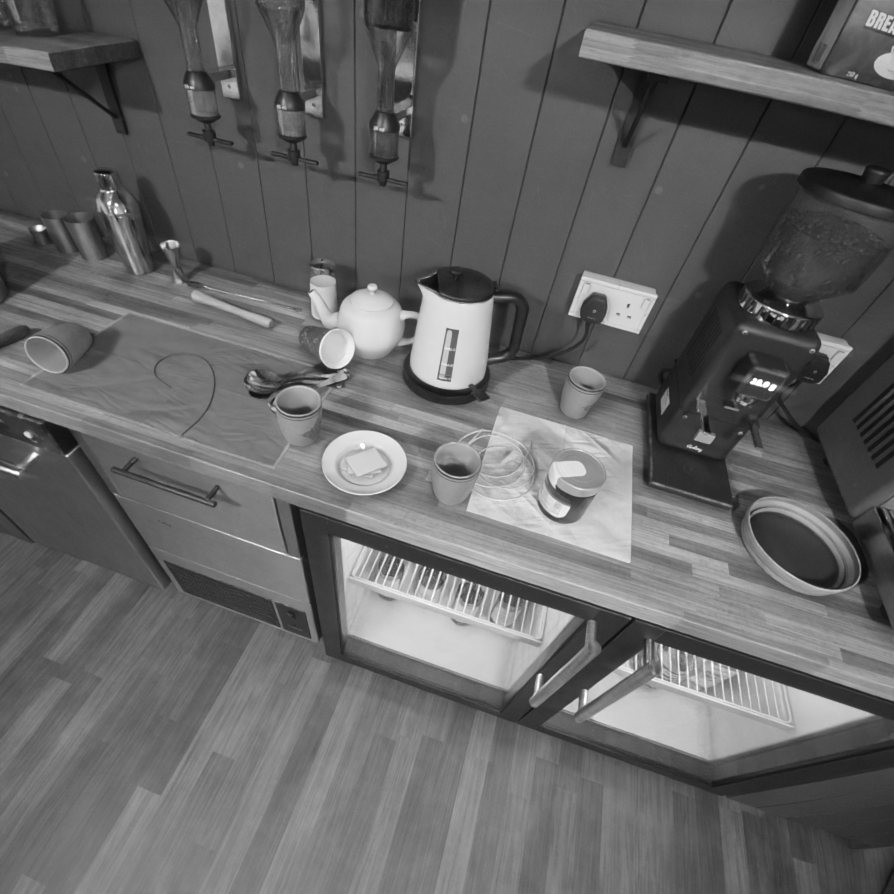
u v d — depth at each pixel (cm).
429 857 114.5
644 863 118.7
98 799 113.8
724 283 84.8
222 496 89.6
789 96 51.0
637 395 101.8
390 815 119.1
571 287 93.8
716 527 79.5
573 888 113.8
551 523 75.7
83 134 100.7
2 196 119.6
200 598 142.2
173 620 144.7
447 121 79.6
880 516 77.4
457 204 88.9
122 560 131.4
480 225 90.4
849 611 71.4
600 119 73.3
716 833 124.9
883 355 85.3
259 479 74.5
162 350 92.3
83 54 76.0
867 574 76.7
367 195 92.6
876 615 71.6
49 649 134.7
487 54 71.6
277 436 80.9
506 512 76.1
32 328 92.1
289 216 100.6
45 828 108.8
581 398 88.6
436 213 91.2
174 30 81.5
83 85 93.1
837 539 78.4
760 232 77.6
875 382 82.9
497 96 75.0
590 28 52.4
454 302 78.4
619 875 116.5
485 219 89.3
